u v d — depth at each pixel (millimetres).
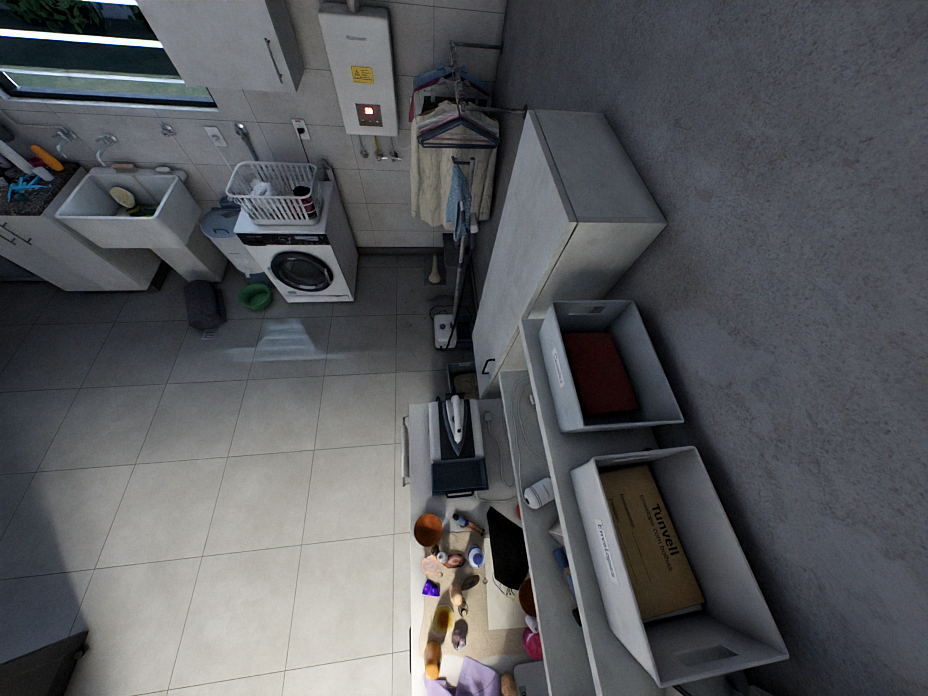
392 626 1747
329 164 2229
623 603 440
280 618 1719
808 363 388
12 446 1994
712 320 515
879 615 335
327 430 2224
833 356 363
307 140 2068
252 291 2670
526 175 793
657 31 606
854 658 356
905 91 302
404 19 1586
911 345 305
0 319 2392
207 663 1609
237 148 2074
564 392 600
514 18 1458
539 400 670
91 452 2019
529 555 846
